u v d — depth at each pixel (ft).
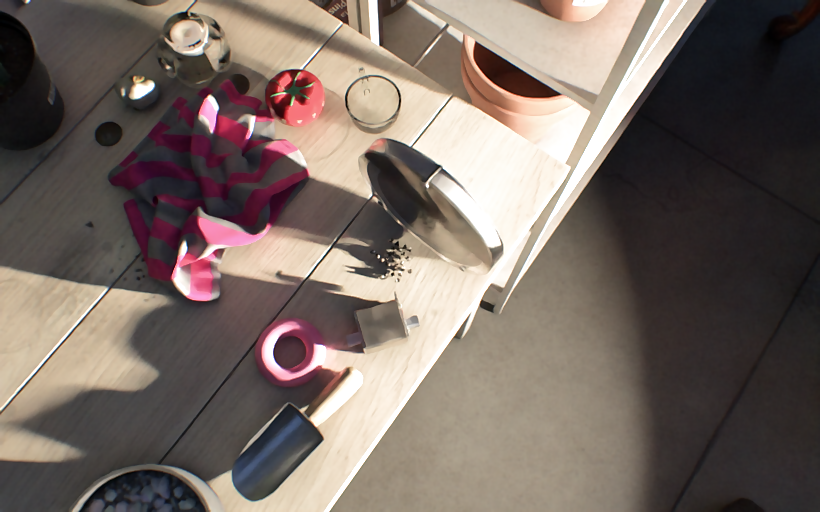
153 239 2.739
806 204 5.997
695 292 5.750
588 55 2.773
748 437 5.420
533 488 5.278
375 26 3.287
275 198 2.866
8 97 2.629
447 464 5.316
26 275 2.771
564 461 5.339
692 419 5.451
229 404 2.643
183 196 2.849
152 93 2.908
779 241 5.894
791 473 5.348
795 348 5.631
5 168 2.902
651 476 5.321
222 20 3.129
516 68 4.037
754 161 6.105
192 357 2.691
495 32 2.795
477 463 5.322
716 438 5.413
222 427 2.618
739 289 5.765
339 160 2.944
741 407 5.485
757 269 5.818
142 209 2.836
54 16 3.117
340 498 5.229
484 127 3.002
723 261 5.832
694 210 5.960
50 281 2.766
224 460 2.584
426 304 2.771
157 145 2.805
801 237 5.909
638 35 2.269
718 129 6.189
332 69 3.069
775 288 5.774
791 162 6.110
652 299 5.725
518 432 5.395
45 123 2.849
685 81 6.322
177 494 2.409
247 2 3.159
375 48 3.104
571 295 5.721
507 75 4.057
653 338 5.631
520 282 5.744
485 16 2.816
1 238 2.814
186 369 2.678
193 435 2.608
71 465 2.568
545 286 5.738
